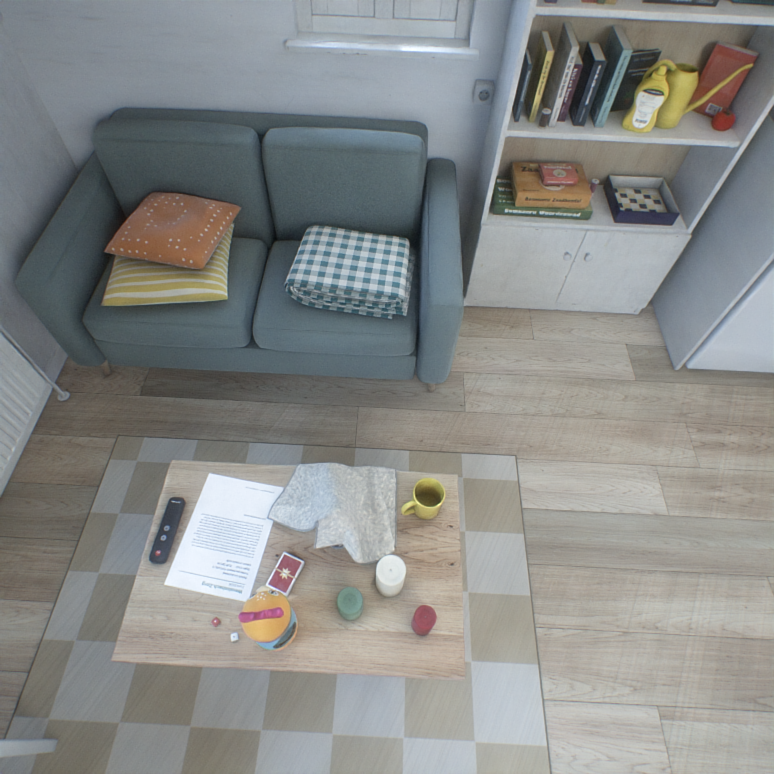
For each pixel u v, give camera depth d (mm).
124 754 1398
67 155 2095
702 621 1627
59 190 2056
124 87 1878
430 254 1702
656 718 1479
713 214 1964
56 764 1383
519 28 1483
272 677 1508
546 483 1876
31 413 1792
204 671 1512
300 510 1326
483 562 1707
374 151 1719
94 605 1605
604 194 2069
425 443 1956
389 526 1322
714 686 1527
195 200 1758
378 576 1158
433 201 1844
